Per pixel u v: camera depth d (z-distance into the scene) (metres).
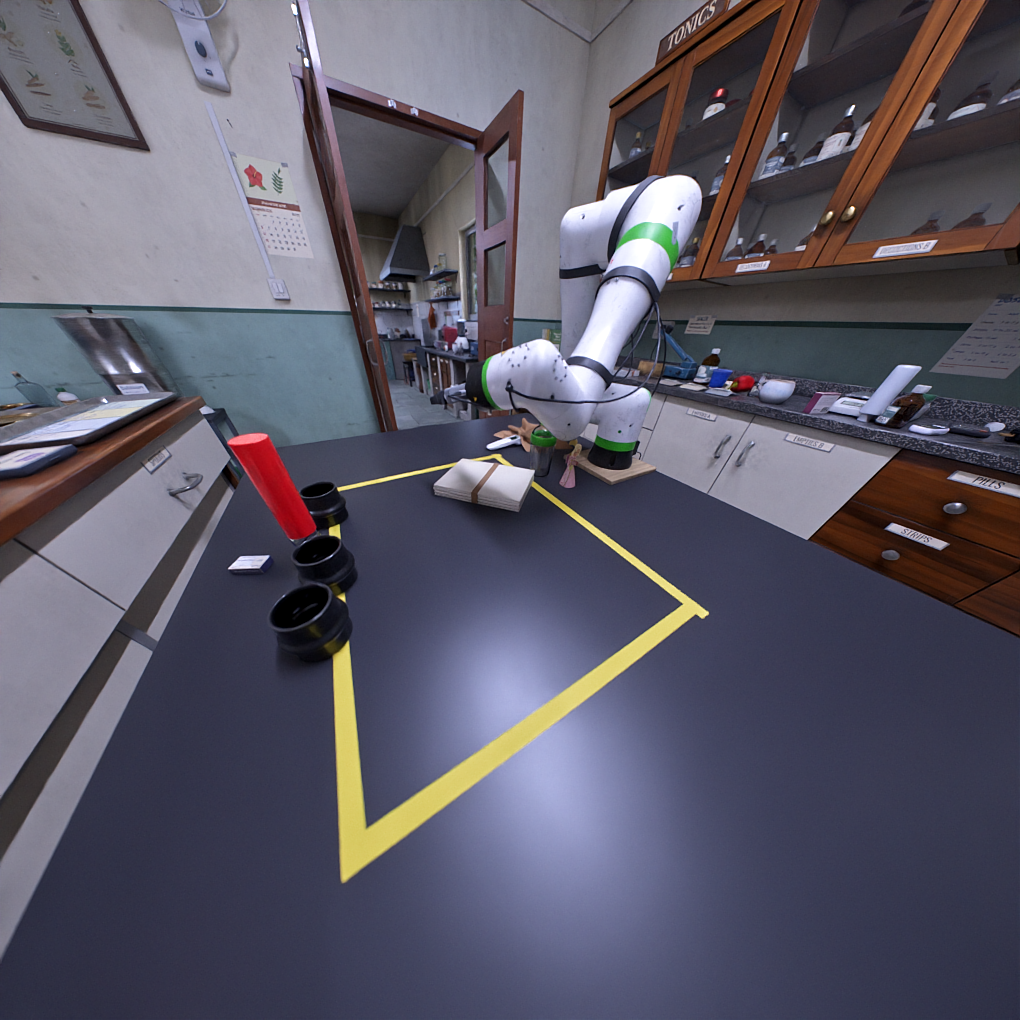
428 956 0.199
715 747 0.307
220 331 1.480
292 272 1.487
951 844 0.247
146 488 0.553
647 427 1.454
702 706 0.341
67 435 0.516
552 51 1.475
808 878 0.231
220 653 0.381
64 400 1.290
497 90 1.463
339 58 1.183
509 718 0.327
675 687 0.359
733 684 0.363
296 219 1.387
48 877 0.221
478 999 0.186
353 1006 0.182
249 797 0.265
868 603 0.479
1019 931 0.209
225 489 0.933
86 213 1.104
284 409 1.820
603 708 0.338
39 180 1.020
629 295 0.480
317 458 0.938
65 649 0.347
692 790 0.277
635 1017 0.181
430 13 1.226
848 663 0.389
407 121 1.400
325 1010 0.181
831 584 0.515
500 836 0.249
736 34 0.908
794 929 0.210
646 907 0.218
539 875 0.231
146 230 1.195
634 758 0.298
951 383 0.891
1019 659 0.397
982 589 0.715
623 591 0.492
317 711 0.327
